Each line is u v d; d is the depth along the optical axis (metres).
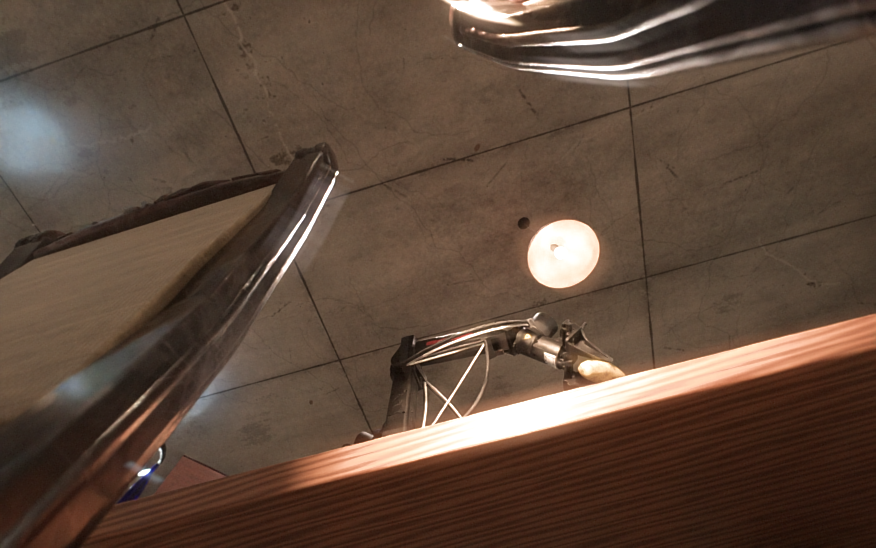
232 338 0.237
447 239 2.469
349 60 2.087
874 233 2.530
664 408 0.364
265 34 2.033
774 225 2.492
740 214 2.459
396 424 0.648
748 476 0.400
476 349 0.834
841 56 2.143
